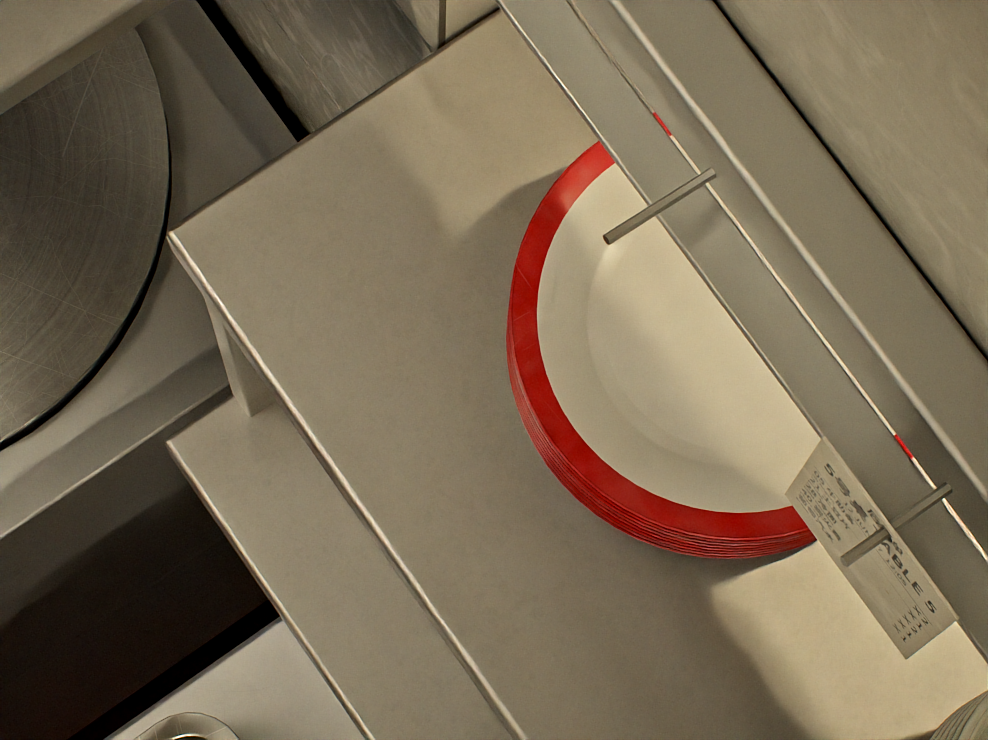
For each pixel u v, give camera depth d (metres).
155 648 2.295
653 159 0.900
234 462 1.564
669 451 1.164
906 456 0.877
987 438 0.838
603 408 1.166
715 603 1.203
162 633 2.257
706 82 0.865
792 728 1.190
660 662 1.195
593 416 1.162
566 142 1.254
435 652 1.540
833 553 0.928
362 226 1.241
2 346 1.661
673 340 1.178
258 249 1.237
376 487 1.211
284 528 1.555
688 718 1.190
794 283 0.877
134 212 1.688
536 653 1.195
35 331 1.665
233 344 1.407
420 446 1.217
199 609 2.270
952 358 0.845
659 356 1.176
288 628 1.722
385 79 1.427
